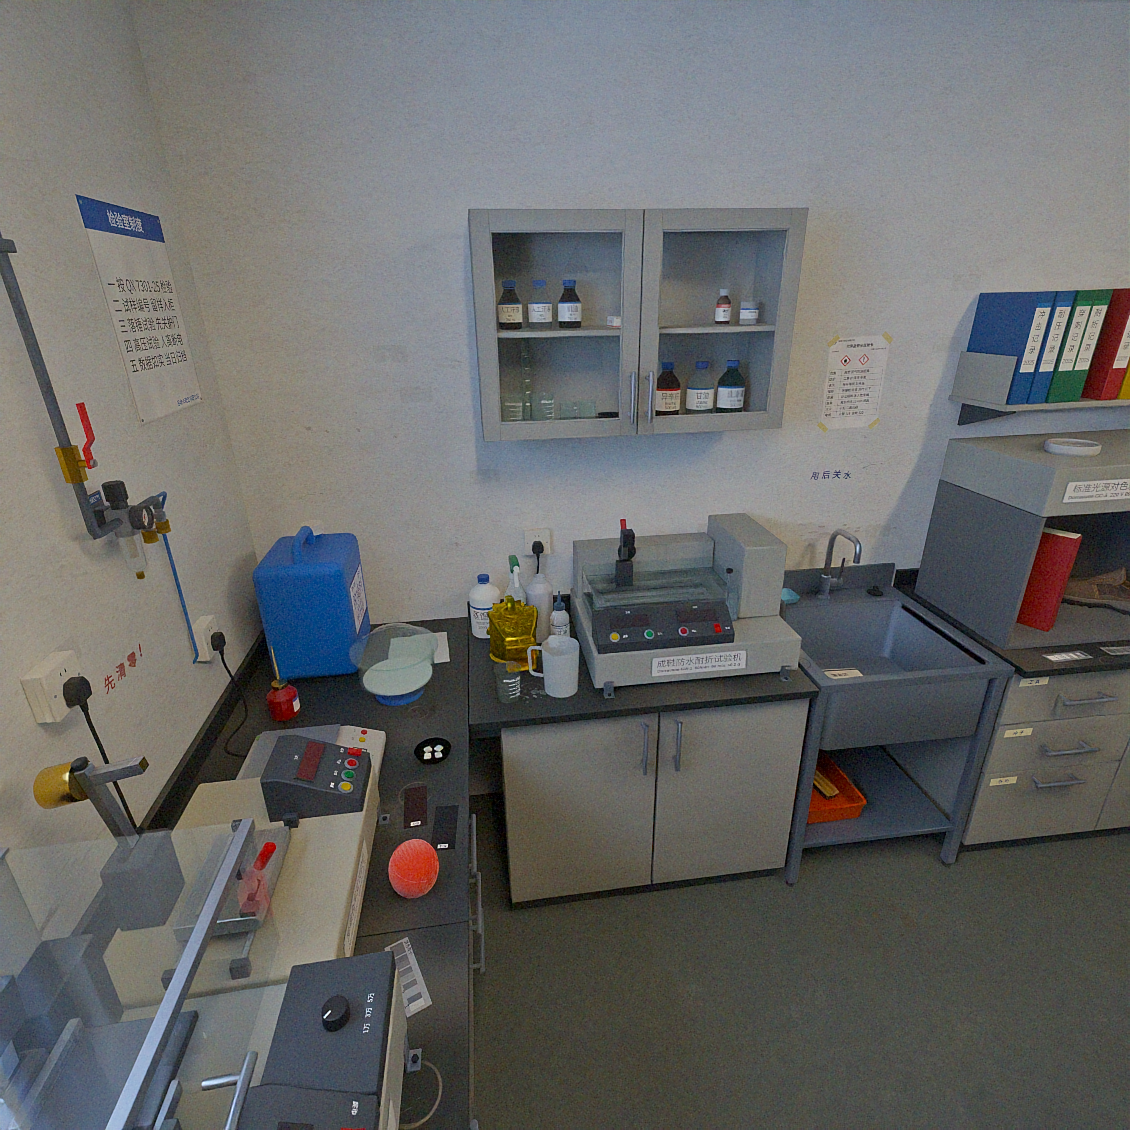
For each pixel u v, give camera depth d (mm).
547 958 1922
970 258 2020
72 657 1079
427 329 1875
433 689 1826
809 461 2204
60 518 1126
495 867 2226
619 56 1693
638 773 1864
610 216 1574
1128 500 1832
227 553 1831
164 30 1552
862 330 2057
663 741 1832
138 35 1549
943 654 2115
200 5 1544
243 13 1559
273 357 1847
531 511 2132
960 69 1819
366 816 1243
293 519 2031
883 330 2067
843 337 2055
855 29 1747
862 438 2200
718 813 1968
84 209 1266
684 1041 1709
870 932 1989
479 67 1660
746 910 2060
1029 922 2021
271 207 1710
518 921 2035
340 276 1793
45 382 1037
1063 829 2212
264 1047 827
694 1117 1557
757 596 1895
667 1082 1624
